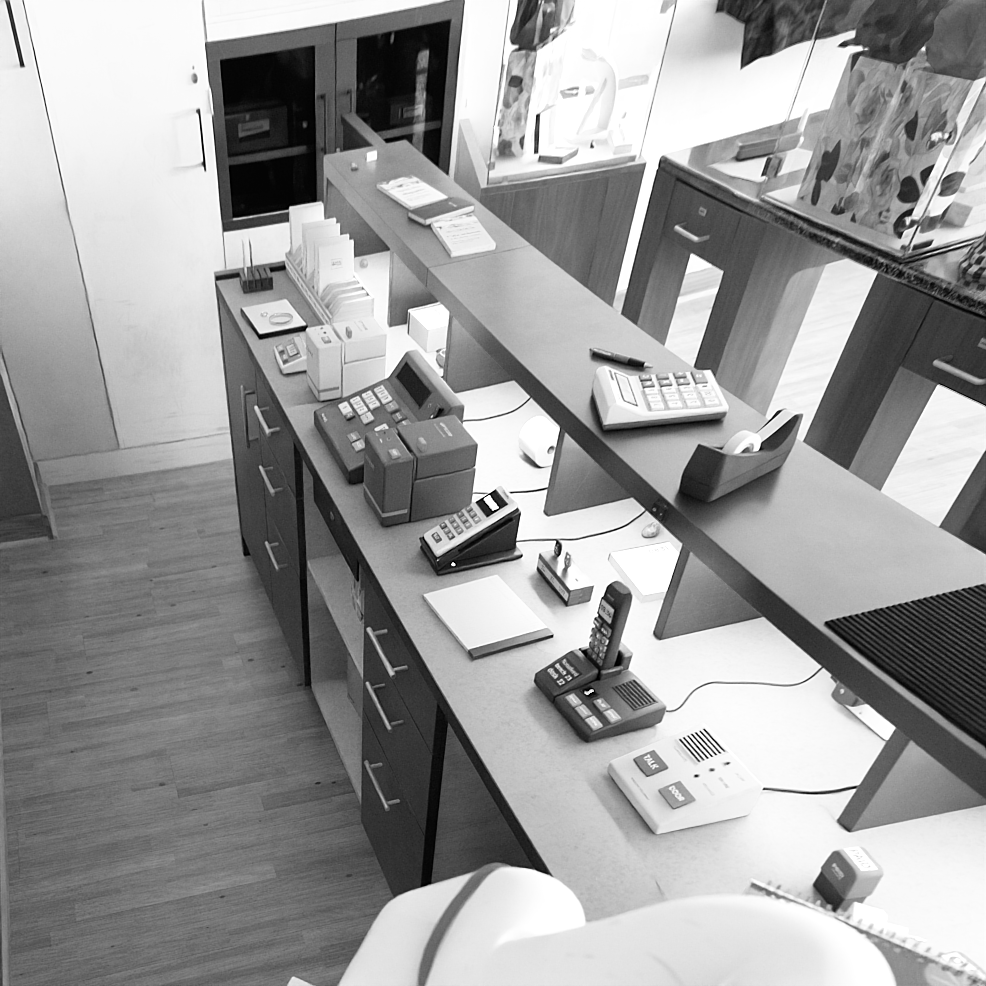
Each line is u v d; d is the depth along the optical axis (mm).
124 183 3350
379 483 1824
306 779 2635
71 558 3557
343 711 2667
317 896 2328
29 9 3052
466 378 2235
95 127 3245
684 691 1457
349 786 2603
